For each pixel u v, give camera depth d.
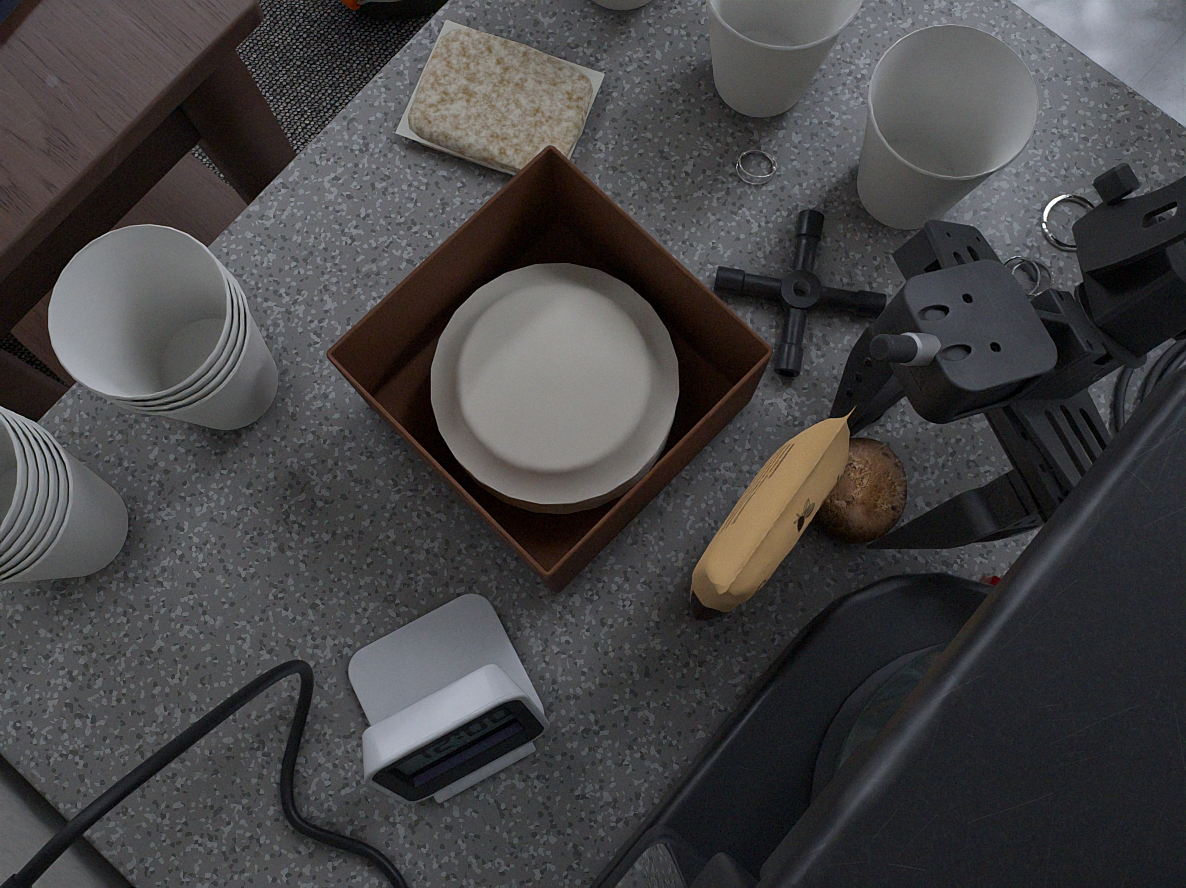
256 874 0.542
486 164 0.604
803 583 0.564
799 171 0.608
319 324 0.596
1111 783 0.235
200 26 0.753
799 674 0.515
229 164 0.903
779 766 0.507
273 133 0.923
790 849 0.242
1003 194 0.603
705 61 0.621
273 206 0.609
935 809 0.234
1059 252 0.596
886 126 0.590
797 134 0.612
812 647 0.517
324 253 0.603
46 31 0.754
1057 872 0.231
